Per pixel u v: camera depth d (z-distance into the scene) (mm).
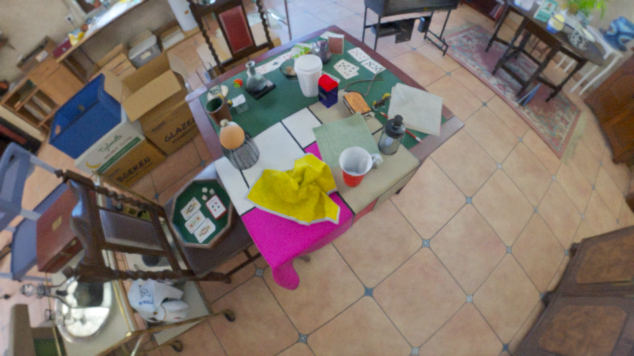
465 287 1129
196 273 809
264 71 851
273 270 562
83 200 488
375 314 1111
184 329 917
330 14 2311
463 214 1310
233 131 560
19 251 772
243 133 585
